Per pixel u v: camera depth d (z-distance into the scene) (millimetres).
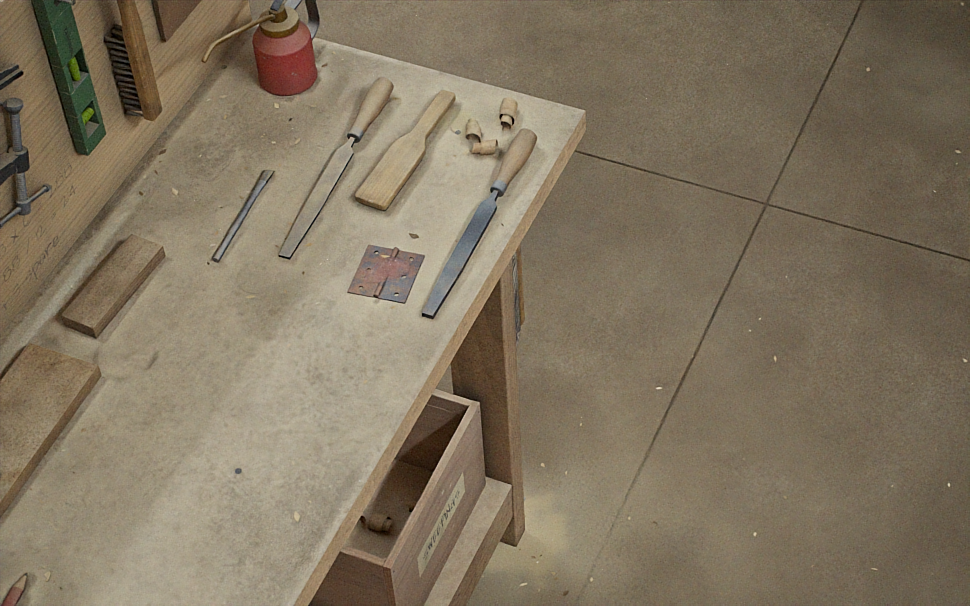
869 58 3580
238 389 1990
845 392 3036
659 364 3093
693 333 3136
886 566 2810
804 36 3632
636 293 3201
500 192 2154
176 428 1958
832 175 3372
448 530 2615
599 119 3499
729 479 2931
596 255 3265
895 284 3189
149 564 1844
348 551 2429
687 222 3309
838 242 3261
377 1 3762
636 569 2826
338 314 2055
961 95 3499
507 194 2169
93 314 2046
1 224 1964
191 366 2014
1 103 1864
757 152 3421
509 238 2122
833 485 2914
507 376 2543
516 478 2743
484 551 2700
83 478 1919
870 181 3358
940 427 2980
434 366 2000
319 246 2126
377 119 2265
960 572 2797
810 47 3609
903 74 3545
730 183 3370
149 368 2015
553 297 3204
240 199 2183
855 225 3287
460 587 2631
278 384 1992
